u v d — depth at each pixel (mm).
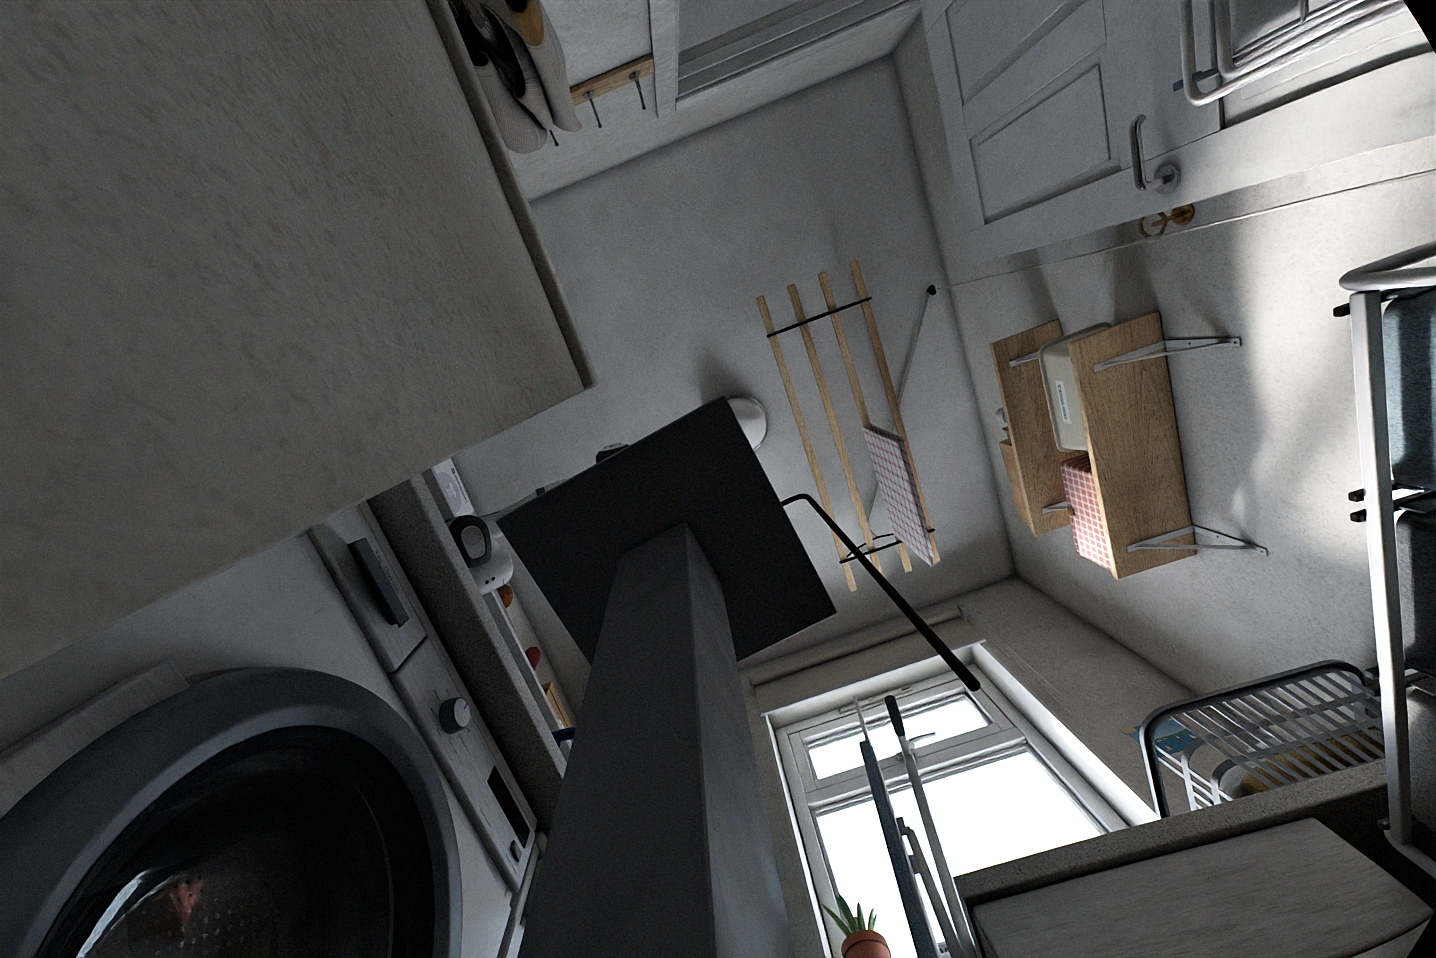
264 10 260
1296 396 1047
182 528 133
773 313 2123
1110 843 901
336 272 237
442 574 772
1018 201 1447
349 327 232
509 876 741
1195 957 759
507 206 641
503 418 379
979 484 2301
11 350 113
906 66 1860
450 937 550
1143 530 1380
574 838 285
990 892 898
